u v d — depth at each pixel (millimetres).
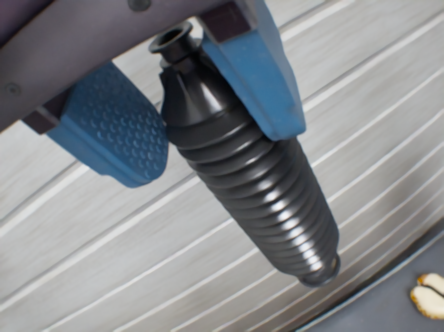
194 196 424
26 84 79
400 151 556
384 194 621
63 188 344
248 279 598
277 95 93
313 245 179
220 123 128
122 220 408
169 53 121
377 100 453
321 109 421
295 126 104
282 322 809
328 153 480
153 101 329
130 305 514
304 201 161
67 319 481
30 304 429
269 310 725
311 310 840
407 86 463
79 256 413
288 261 189
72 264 413
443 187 759
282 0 314
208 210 449
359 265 785
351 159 507
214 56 84
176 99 127
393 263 900
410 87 468
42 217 353
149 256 459
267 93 92
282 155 142
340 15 348
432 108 526
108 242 414
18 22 65
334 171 507
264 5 104
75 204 362
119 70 132
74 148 111
